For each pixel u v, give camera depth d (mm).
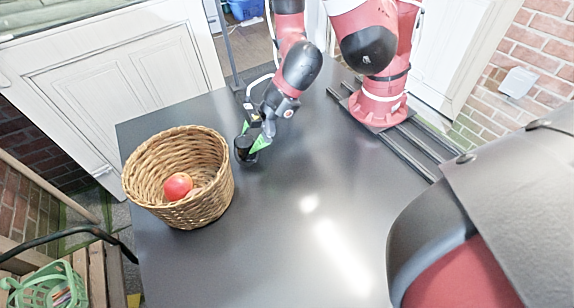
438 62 1930
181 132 705
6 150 1377
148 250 643
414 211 85
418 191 727
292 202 718
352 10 483
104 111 1287
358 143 854
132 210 718
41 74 1053
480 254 62
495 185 66
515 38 1330
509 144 75
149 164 685
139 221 696
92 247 1023
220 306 558
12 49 947
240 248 639
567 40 1167
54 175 1594
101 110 1275
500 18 1469
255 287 580
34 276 861
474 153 84
